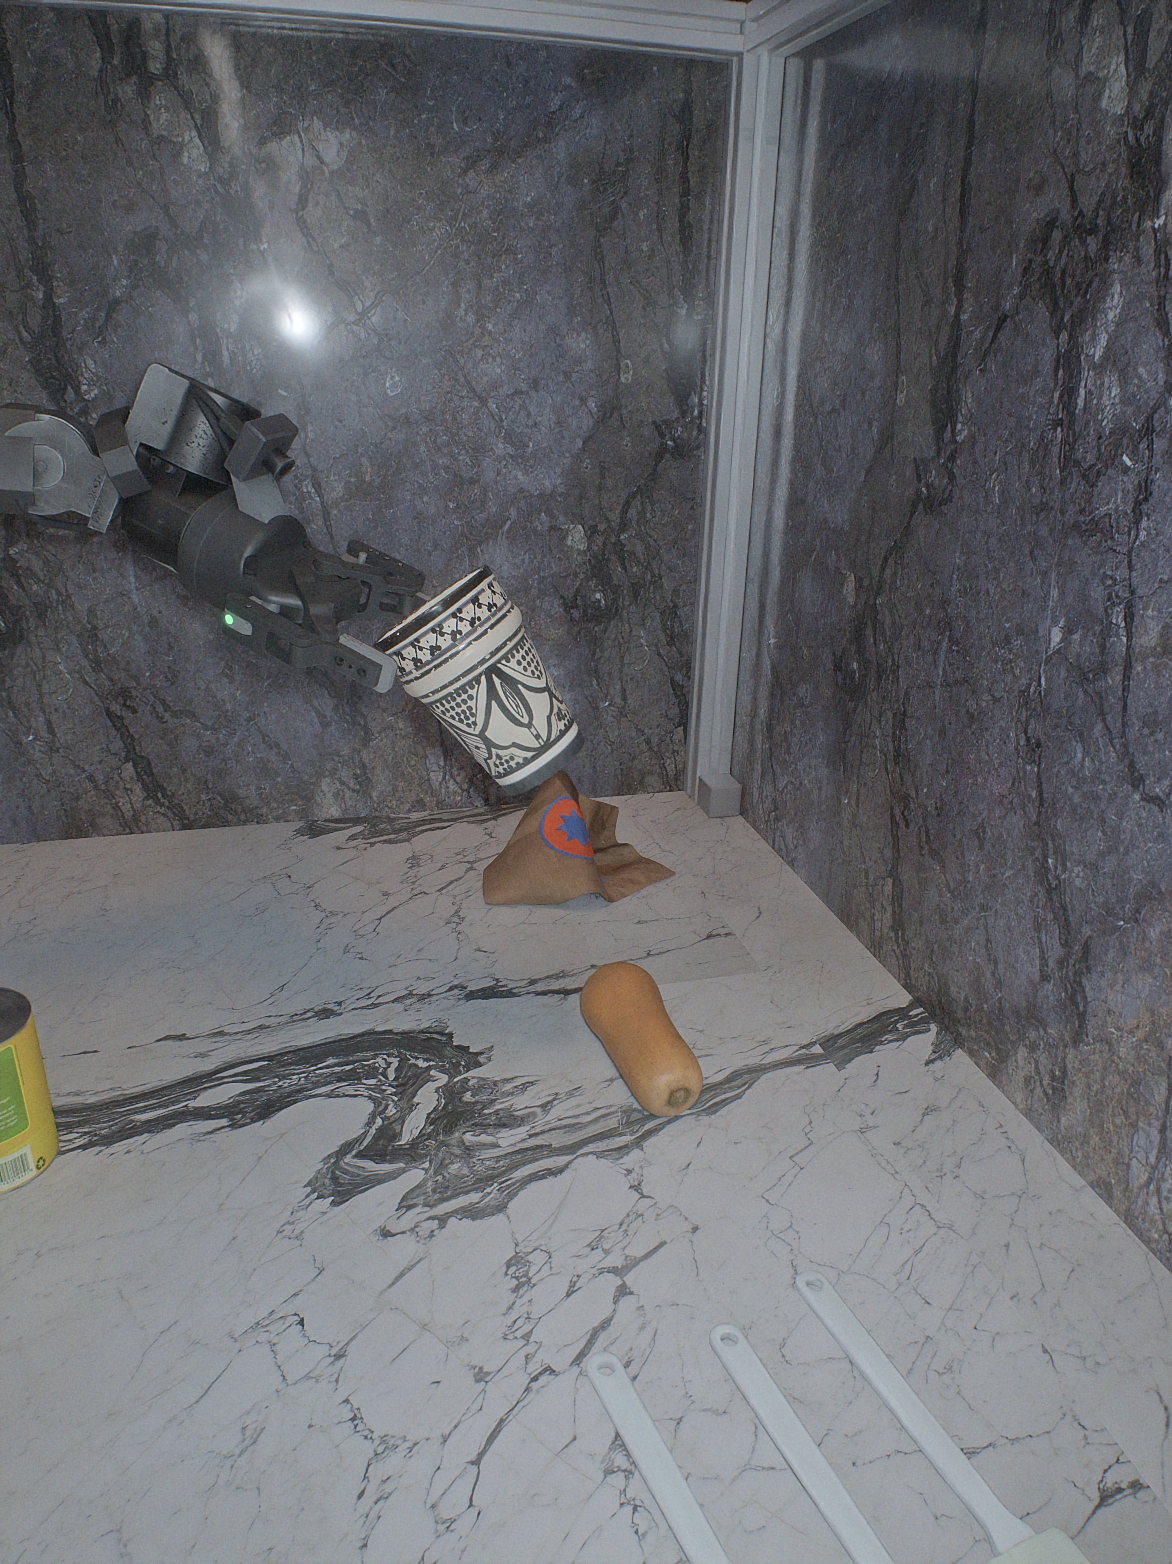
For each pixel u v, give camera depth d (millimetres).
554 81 941
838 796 961
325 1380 528
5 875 1006
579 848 991
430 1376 532
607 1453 497
